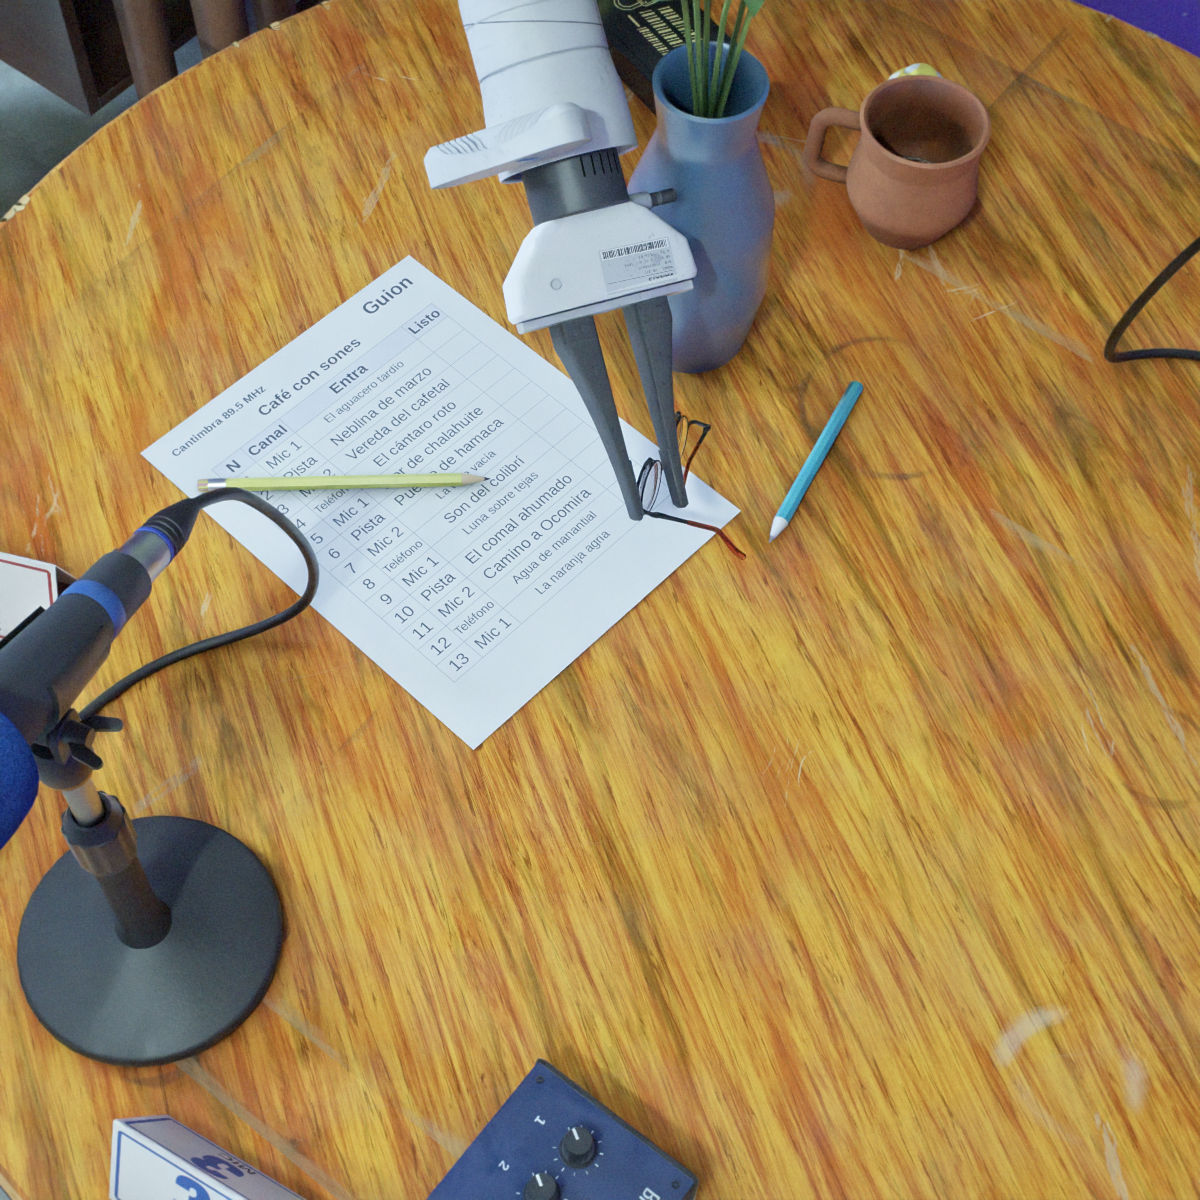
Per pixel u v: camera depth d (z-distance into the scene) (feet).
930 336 3.821
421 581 3.488
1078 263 3.932
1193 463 3.666
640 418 3.698
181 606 3.453
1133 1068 3.032
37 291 3.839
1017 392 3.750
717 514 3.579
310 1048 3.024
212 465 3.617
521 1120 2.821
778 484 3.621
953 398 3.739
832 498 3.606
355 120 4.109
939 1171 2.940
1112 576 3.525
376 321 3.811
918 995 3.090
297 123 4.101
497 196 3.999
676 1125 2.970
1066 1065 3.032
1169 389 3.761
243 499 2.870
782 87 4.187
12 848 3.196
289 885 3.170
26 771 2.197
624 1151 2.800
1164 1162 2.953
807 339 3.810
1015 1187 2.929
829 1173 2.935
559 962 3.108
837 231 3.965
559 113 2.974
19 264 3.876
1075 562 3.540
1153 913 3.173
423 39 4.246
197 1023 2.995
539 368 3.755
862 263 3.920
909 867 3.209
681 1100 2.991
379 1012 3.058
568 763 3.300
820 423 3.700
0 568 3.298
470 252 3.915
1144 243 3.965
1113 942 3.144
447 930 3.134
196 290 3.848
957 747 3.331
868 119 3.781
